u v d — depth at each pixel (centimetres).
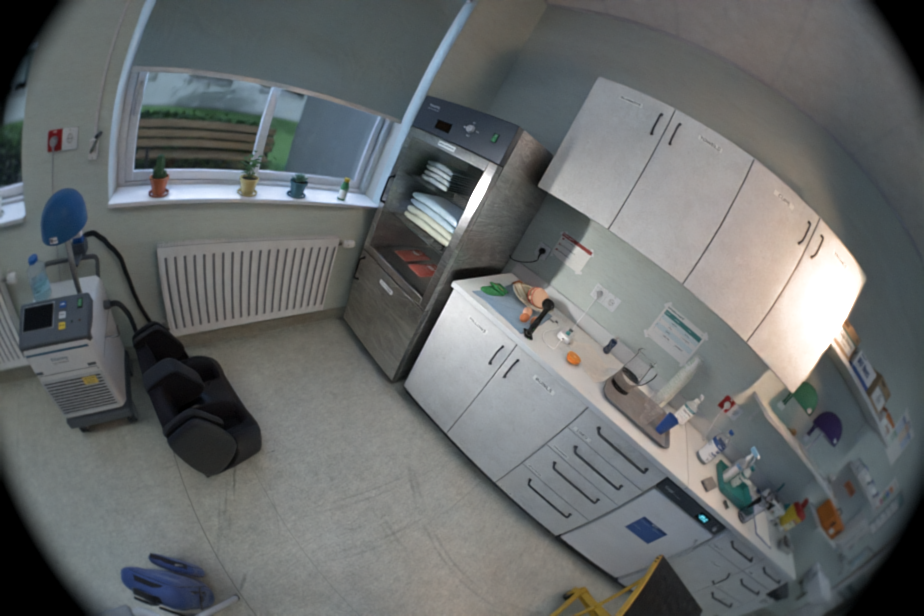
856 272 39.3
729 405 103.4
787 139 68.8
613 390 113.0
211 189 91.8
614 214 109.5
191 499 59.1
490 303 129.4
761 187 68.1
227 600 31.1
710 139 78.0
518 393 120.6
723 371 108.8
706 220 86.1
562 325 147.3
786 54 38.2
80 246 34.6
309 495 94.8
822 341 53.7
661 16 82.5
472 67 140.3
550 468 114.1
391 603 66.8
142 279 75.1
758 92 72.0
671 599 45.6
